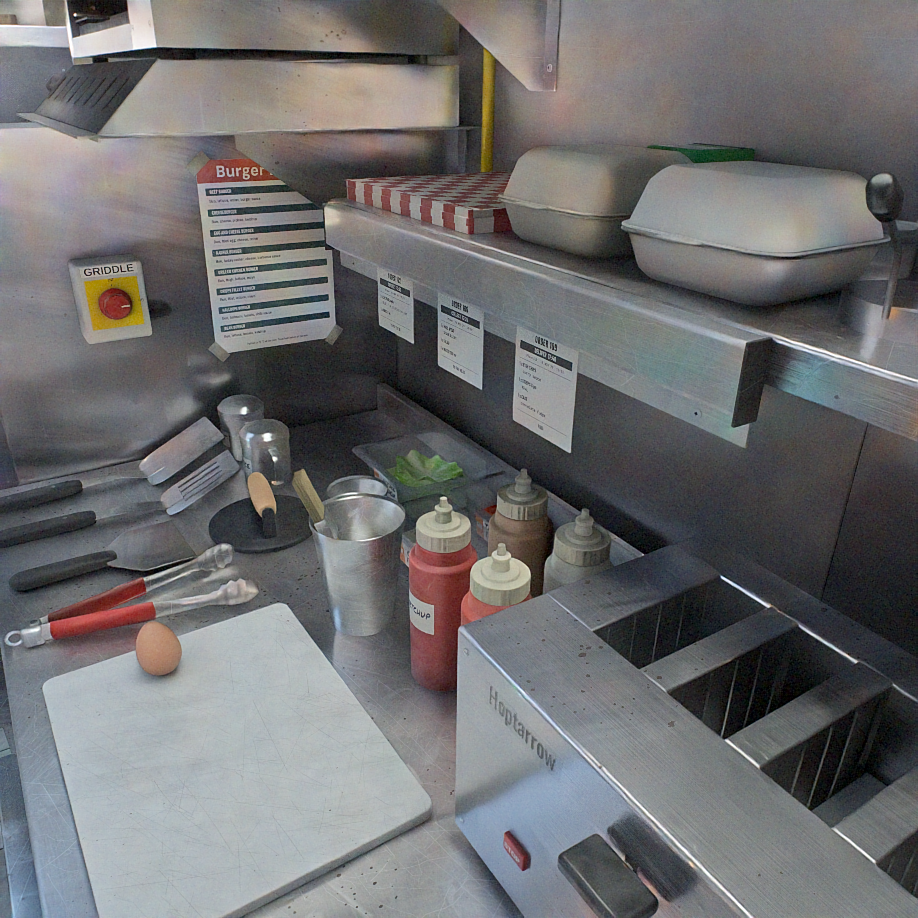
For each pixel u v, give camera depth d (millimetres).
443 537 721
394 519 880
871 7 606
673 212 525
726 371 458
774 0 673
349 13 939
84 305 1081
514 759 519
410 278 762
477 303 669
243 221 1210
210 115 899
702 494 880
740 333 458
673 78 784
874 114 624
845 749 496
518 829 538
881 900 365
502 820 557
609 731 461
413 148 1090
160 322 1203
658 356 502
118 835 623
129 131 861
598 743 452
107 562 979
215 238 1197
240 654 823
